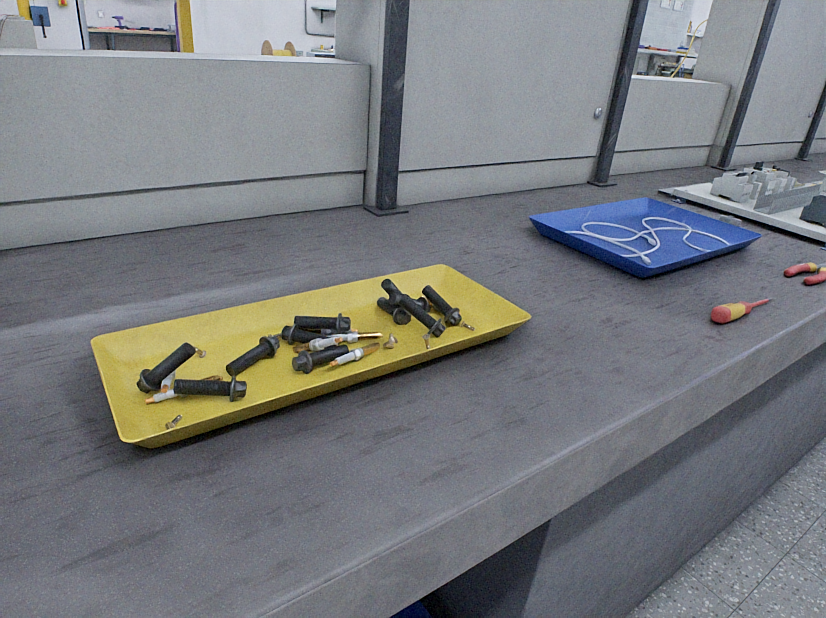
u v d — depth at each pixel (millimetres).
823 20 2044
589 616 1095
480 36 1162
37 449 481
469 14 1123
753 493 1581
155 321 698
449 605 1061
